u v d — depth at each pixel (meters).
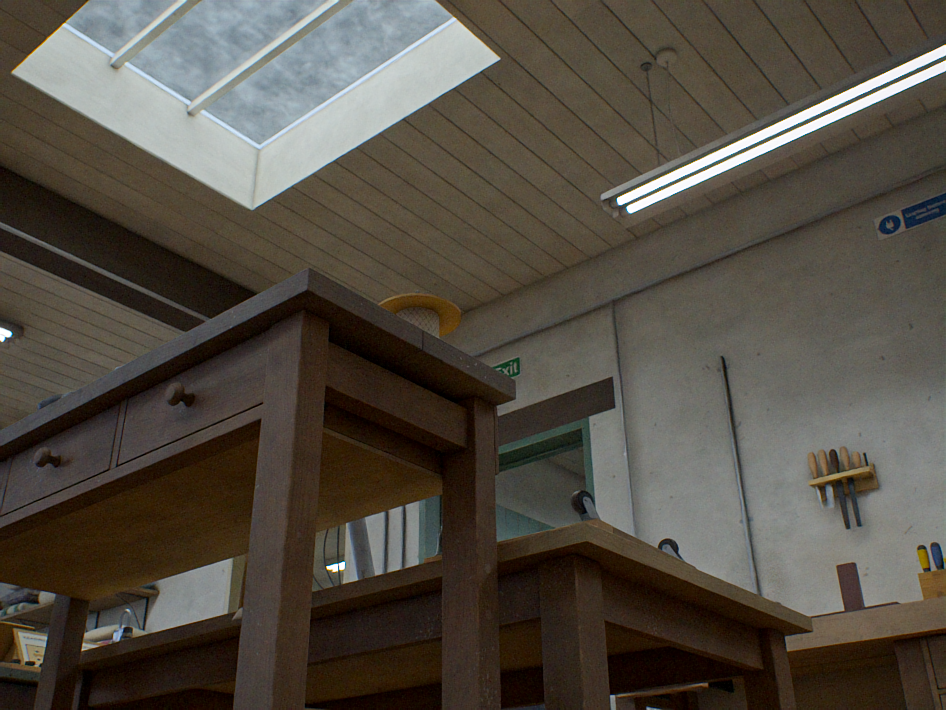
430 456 1.568
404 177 4.506
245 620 1.182
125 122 4.284
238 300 5.250
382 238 4.929
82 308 5.499
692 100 4.078
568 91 4.025
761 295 4.356
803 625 1.950
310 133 4.623
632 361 4.686
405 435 1.505
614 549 1.493
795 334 4.176
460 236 4.920
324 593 1.764
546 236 4.924
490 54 3.925
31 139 4.255
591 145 4.321
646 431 4.488
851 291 4.081
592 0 3.611
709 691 3.850
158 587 6.562
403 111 4.181
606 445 4.604
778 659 1.918
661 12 3.666
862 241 4.132
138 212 4.728
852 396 3.912
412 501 1.653
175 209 4.703
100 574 2.022
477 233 4.899
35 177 4.484
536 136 4.266
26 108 4.088
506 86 3.997
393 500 1.648
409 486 1.591
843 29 3.745
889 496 3.676
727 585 1.748
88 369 6.146
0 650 3.949
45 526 1.751
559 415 4.856
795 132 3.348
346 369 1.394
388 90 4.318
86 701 2.227
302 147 4.624
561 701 1.410
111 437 1.572
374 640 1.723
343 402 1.400
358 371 1.412
